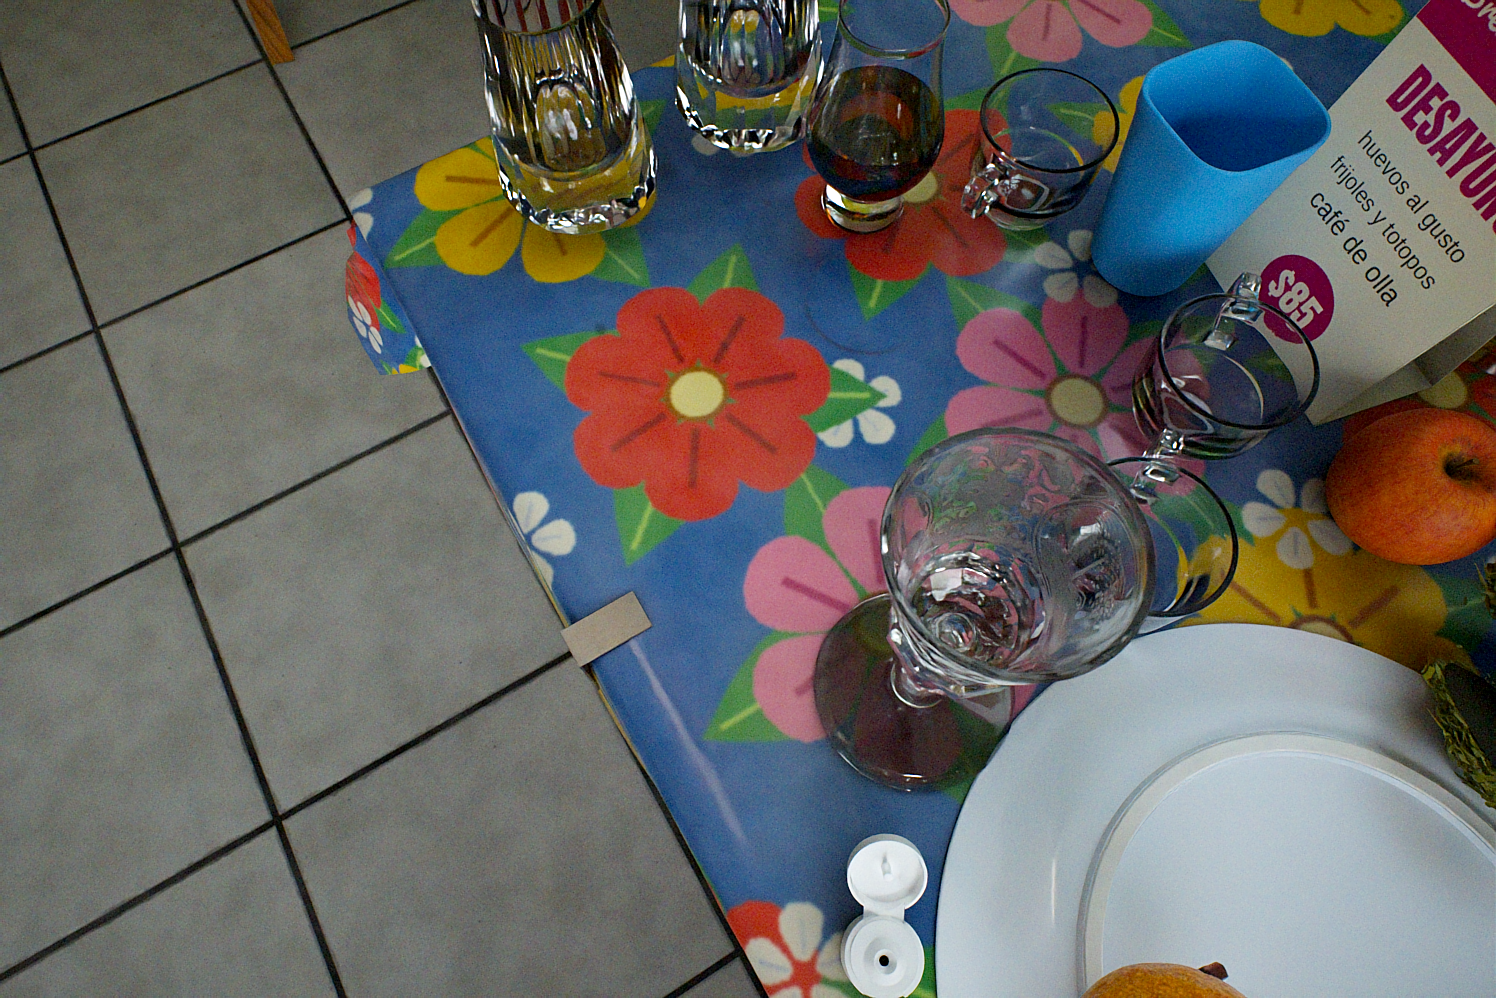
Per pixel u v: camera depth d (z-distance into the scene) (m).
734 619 0.379
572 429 0.415
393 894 1.022
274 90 1.508
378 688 1.114
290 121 1.481
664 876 1.028
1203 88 0.389
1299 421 0.414
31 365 1.301
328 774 1.074
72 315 1.334
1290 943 0.314
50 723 1.100
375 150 1.456
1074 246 0.453
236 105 1.496
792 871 0.340
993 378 0.424
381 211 0.465
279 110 1.491
